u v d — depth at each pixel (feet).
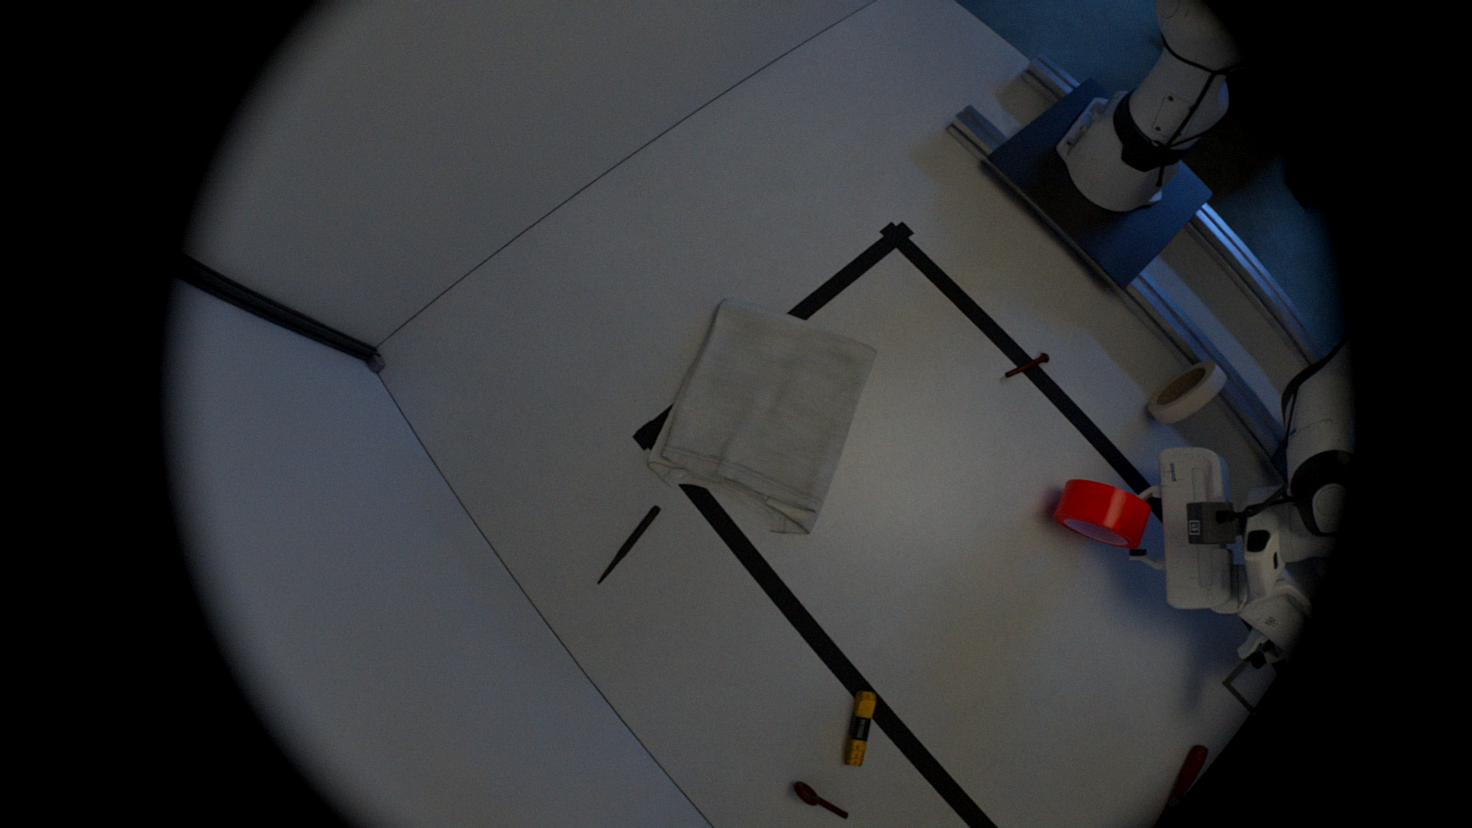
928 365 2.482
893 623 2.230
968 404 2.441
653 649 2.206
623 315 2.535
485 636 1.762
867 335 2.514
